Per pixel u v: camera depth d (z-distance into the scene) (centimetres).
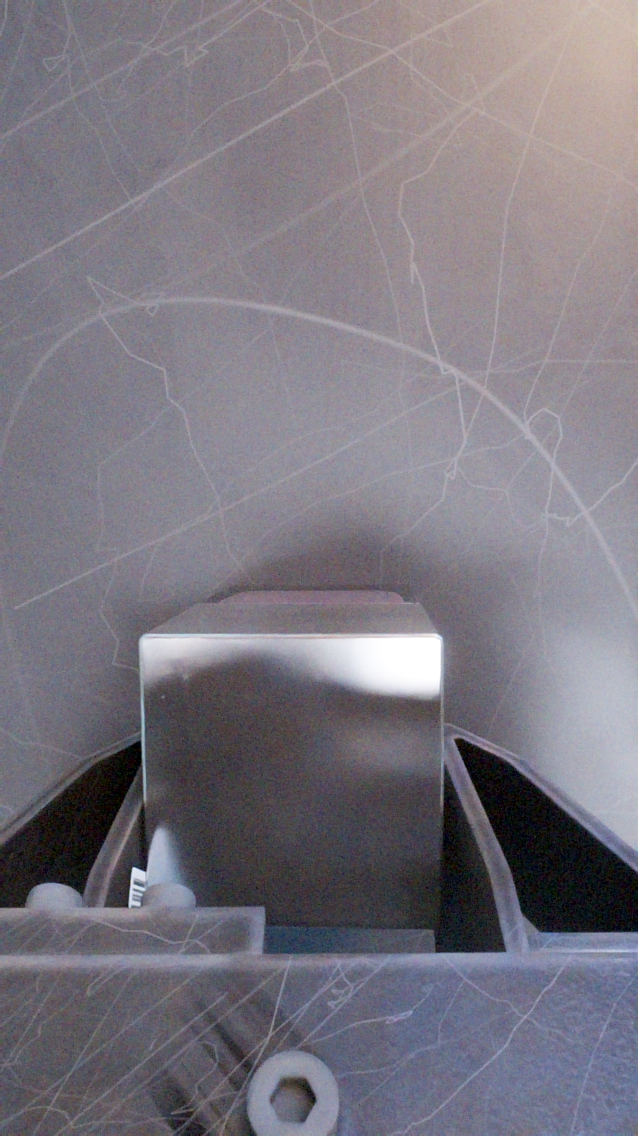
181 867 9.2
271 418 14.6
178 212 14.3
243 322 14.4
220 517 14.8
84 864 10.8
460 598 14.7
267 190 14.2
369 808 9.0
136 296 14.5
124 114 14.2
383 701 8.9
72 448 14.8
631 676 14.6
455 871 9.6
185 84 14.1
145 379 14.6
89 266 14.5
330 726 9.0
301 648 8.9
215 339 14.5
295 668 8.9
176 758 9.1
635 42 13.7
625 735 14.7
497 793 10.8
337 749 9.0
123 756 10.8
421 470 14.5
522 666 14.7
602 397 14.2
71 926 5.4
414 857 9.0
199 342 14.5
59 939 5.3
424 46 13.9
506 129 13.9
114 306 14.5
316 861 9.1
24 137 14.4
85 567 15.0
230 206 14.3
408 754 8.9
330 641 8.9
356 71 14.0
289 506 14.7
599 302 14.1
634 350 14.1
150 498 14.8
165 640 9.0
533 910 11.0
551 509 14.4
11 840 9.5
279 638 8.9
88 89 14.2
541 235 14.0
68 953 5.2
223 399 14.6
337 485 14.6
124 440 14.7
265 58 14.0
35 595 15.1
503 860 8.1
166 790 9.1
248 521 14.8
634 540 14.4
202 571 14.9
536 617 14.6
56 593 15.1
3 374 14.8
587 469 14.3
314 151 14.1
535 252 14.1
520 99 13.9
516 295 14.1
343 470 14.6
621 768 14.8
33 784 15.4
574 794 14.9
